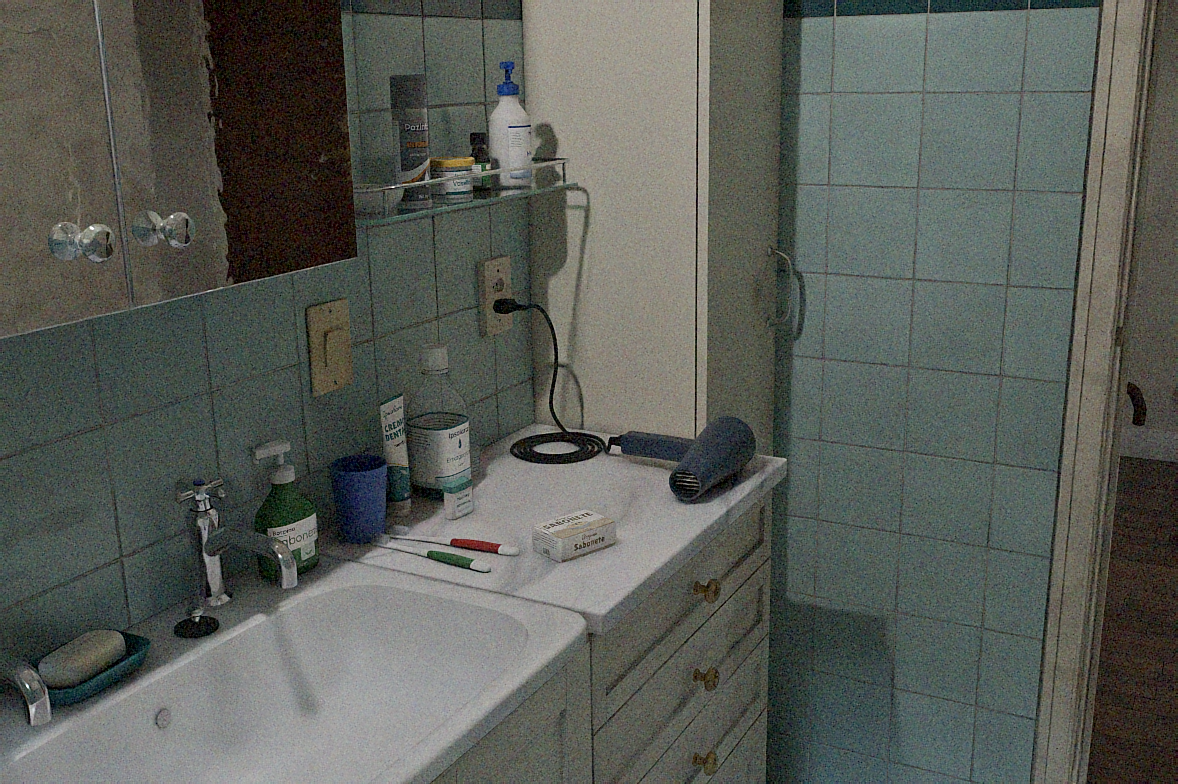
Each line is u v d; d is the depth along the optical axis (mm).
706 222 1859
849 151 2054
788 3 2042
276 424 1530
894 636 2232
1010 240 1967
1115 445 2010
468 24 1799
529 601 1394
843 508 2216
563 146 1943
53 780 1133
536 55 1927
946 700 2213
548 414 2082
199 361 1403
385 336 1707
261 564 1458
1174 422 4399
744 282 2022
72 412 1256
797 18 2042
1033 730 2147
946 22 1931
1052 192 1919
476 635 1397
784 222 2138
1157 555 3601
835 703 2322
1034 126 1906
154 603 1384
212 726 1304
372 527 1568
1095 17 1829
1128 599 3314
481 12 1828
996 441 2056
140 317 1321
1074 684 2085
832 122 2056
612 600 1392
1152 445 4440
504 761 1223
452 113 1788
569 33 1890
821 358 2169
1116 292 1903
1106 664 2963
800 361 2187
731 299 1979
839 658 2294
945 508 2125
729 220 1933
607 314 1979
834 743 2344
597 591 1417
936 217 2012
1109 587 3391
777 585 2320
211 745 1300
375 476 1549
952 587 2154
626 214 1919
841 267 2109
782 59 2070
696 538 1582
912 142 2001
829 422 2189
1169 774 2506
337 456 1642
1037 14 1866
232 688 1330
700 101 1817
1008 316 1995
